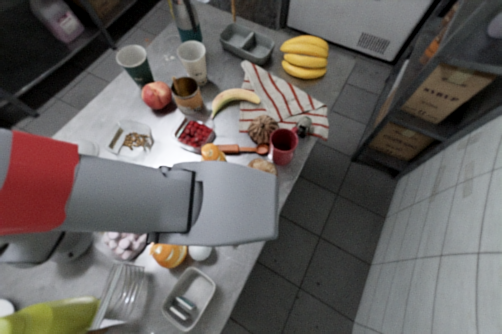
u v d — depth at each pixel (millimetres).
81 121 897
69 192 204
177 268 693
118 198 221
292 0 2100
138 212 230
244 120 896
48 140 208
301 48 929
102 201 215
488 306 754
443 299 880
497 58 969
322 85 962
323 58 948
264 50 1036
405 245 1233
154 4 2518
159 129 883
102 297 556
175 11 875
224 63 1013
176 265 655
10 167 183
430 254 1028
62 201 201
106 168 225
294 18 2213
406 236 1263
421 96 1228
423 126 1302
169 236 251
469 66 981
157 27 2385
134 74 865
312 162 1791
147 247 717
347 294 1445
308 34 2340
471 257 850
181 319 636
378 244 1537
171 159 833
